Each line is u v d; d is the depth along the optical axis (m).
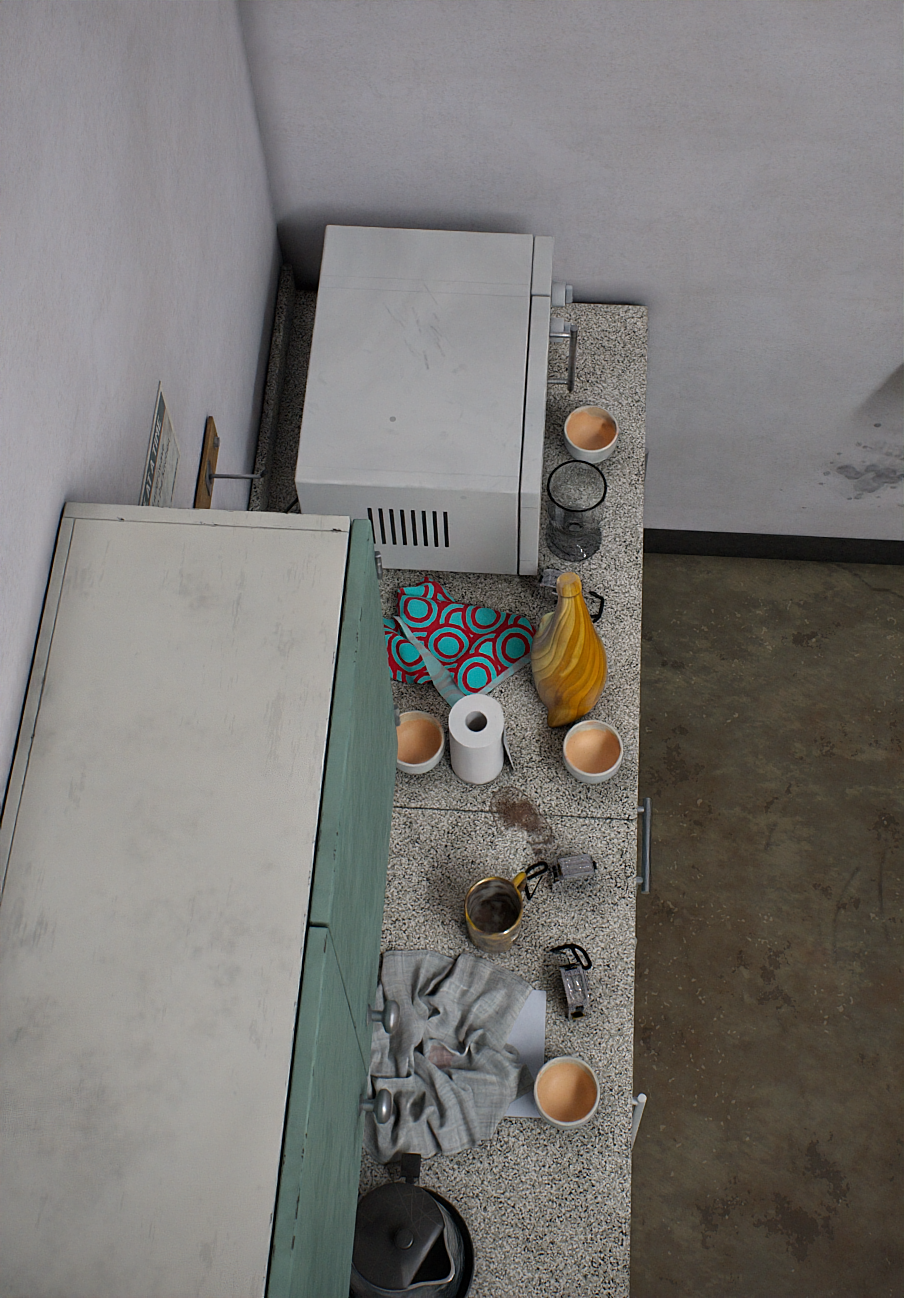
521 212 3.020
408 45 2.710
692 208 2.988
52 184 1.745
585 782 2.727
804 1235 3.323
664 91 2.762
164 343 2.259
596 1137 2.527
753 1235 3.323
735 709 3.801
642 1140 3.399
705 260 3.101
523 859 2.712
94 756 1.697
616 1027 2.596
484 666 2.844
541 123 2.836
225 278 2.643
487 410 2.762
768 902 3.608
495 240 2.912
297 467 2.717
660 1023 3.498
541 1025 2.597
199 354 2.479
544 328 2.835
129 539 1.804
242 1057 1.568
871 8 2.601
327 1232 1.746
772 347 3.304
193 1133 1.539
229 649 1.747
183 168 2.327
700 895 3.615
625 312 3.176
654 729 3.780
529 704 2.829
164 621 1.762
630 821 2.739
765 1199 3.351
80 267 1.856
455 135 2.870
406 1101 2.524
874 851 3.657
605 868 2.705
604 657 2.713
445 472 2.712
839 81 2.726
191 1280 1.487
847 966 3.549
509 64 2.731
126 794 1.679
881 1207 3.346
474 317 2.843
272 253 3.055
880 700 3.810
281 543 1.801
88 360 1.902
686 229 3.034
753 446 3.591
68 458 1.842
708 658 3.856
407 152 2.910
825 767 3.741
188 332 2.400
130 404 2.095
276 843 1.656
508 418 2.756
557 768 2.779
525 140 2.870
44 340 1.739
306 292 3.197
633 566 2.942
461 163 2.925
